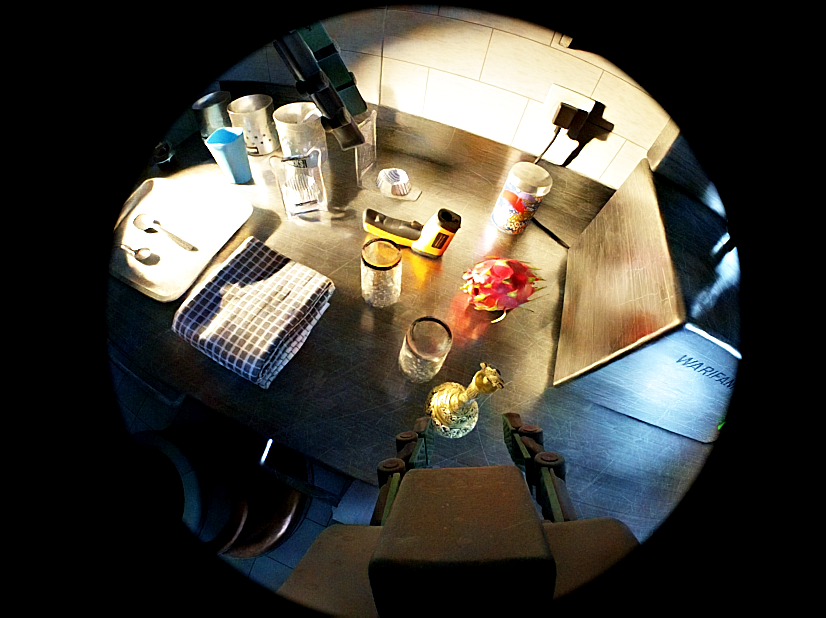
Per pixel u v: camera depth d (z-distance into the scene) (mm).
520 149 552
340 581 57
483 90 481
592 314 364
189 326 313
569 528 67
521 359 431
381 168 609
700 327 208
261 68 550
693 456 386
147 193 492
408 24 414
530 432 172
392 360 401
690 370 252
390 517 54
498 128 532
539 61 406
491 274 397
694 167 288
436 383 394
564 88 422
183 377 346
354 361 393
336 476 1068
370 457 337
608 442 384
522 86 452
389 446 347
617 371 303
